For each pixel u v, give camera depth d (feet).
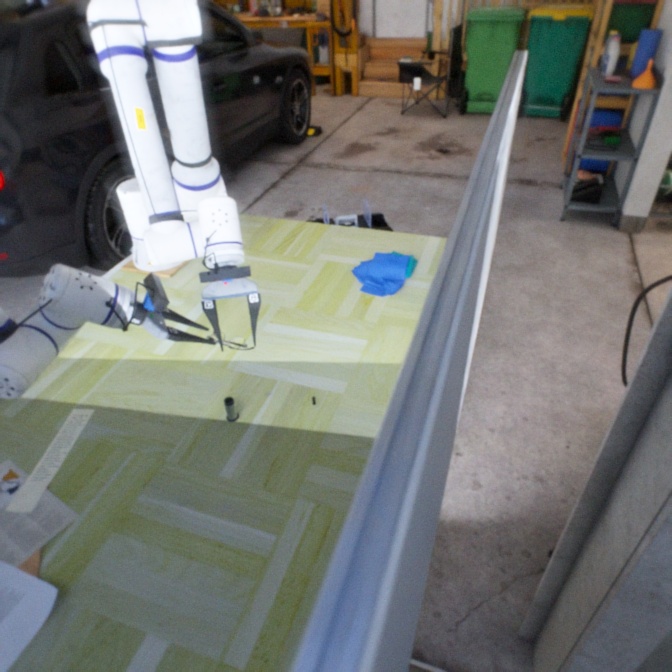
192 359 4.673
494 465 6.677
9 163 7.889
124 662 2.689
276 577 3.021
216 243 4.101
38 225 8.544
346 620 0.849
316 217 13.018
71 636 2.803
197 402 4.223
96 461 3.770
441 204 13.356
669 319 2.551
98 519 3.380
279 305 5.324
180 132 5.008
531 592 5.366
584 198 12.041
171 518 3.365
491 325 9.095
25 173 8.111
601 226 11.996
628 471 3.100
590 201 12.023
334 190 14.410
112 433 3.986
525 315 9.295
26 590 3.006
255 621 2.828
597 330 8.861
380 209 13.256
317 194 14.226
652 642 3.123
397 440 1.153
